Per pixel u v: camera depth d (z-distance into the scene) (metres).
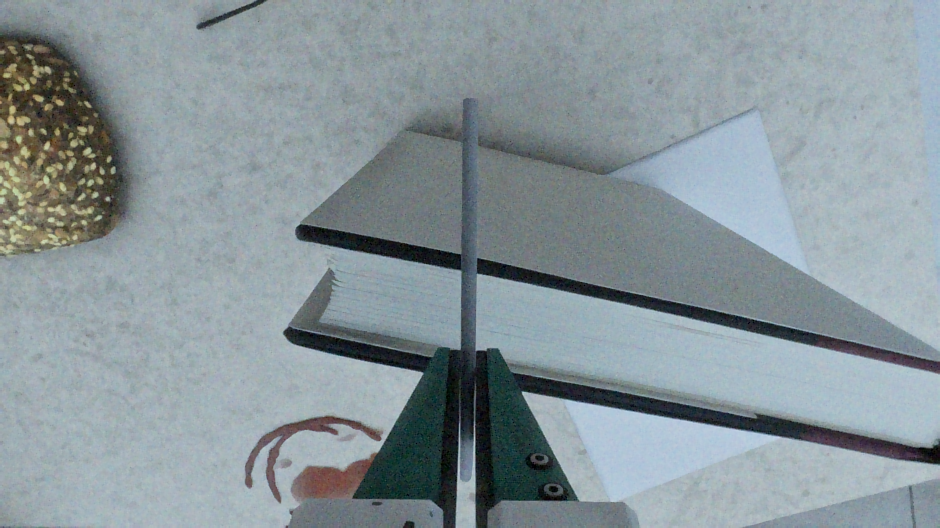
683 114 0.328
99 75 0.318
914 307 0.362
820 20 0.316
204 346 0.363
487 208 0.174
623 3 0.312
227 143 0.329
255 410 0.375
